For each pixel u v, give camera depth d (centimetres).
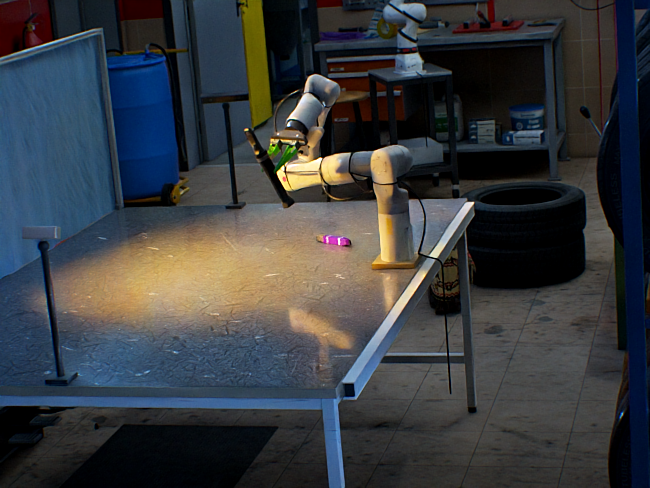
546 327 615.3
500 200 723.9
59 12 964.5
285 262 447.0
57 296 430.7
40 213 483.2
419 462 486.9
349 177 438.7
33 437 483.2
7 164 462.2
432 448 497.7
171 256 466.2
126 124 890.1
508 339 604.2
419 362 527.2
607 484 456.9
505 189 713.8
